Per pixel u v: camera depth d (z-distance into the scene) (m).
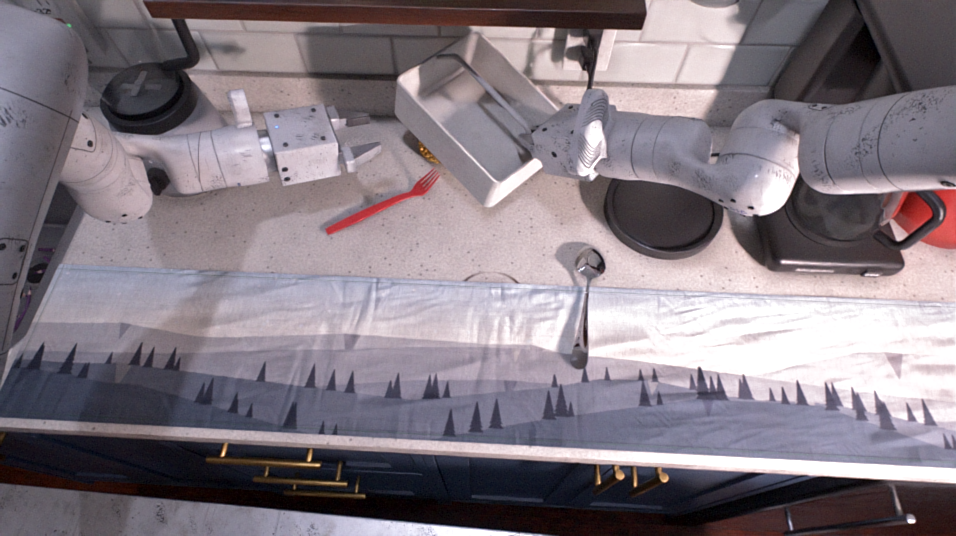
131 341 0.779
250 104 0.971
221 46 0.877
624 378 0.744
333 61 0.891
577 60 0.834
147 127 0.778
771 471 0.704
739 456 0.695
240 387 0.746
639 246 0.822
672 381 0.742
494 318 0.789
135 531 0.661
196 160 0.640
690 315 0.787
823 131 0.417
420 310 0.796
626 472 0.921
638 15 0.570
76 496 0.680
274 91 0.941
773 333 0.772
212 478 1.363
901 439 0.702
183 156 0.636
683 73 0.874
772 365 0.750
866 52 0.664
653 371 0.748
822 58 0.690
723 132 0.950
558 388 0.739
